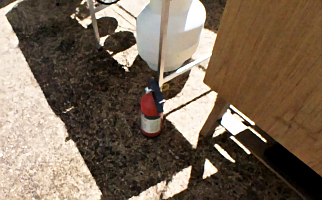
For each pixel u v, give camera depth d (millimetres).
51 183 1075
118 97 1243
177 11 977
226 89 603
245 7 449
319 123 428
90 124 1197
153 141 1054
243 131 835
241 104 581
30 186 1095
